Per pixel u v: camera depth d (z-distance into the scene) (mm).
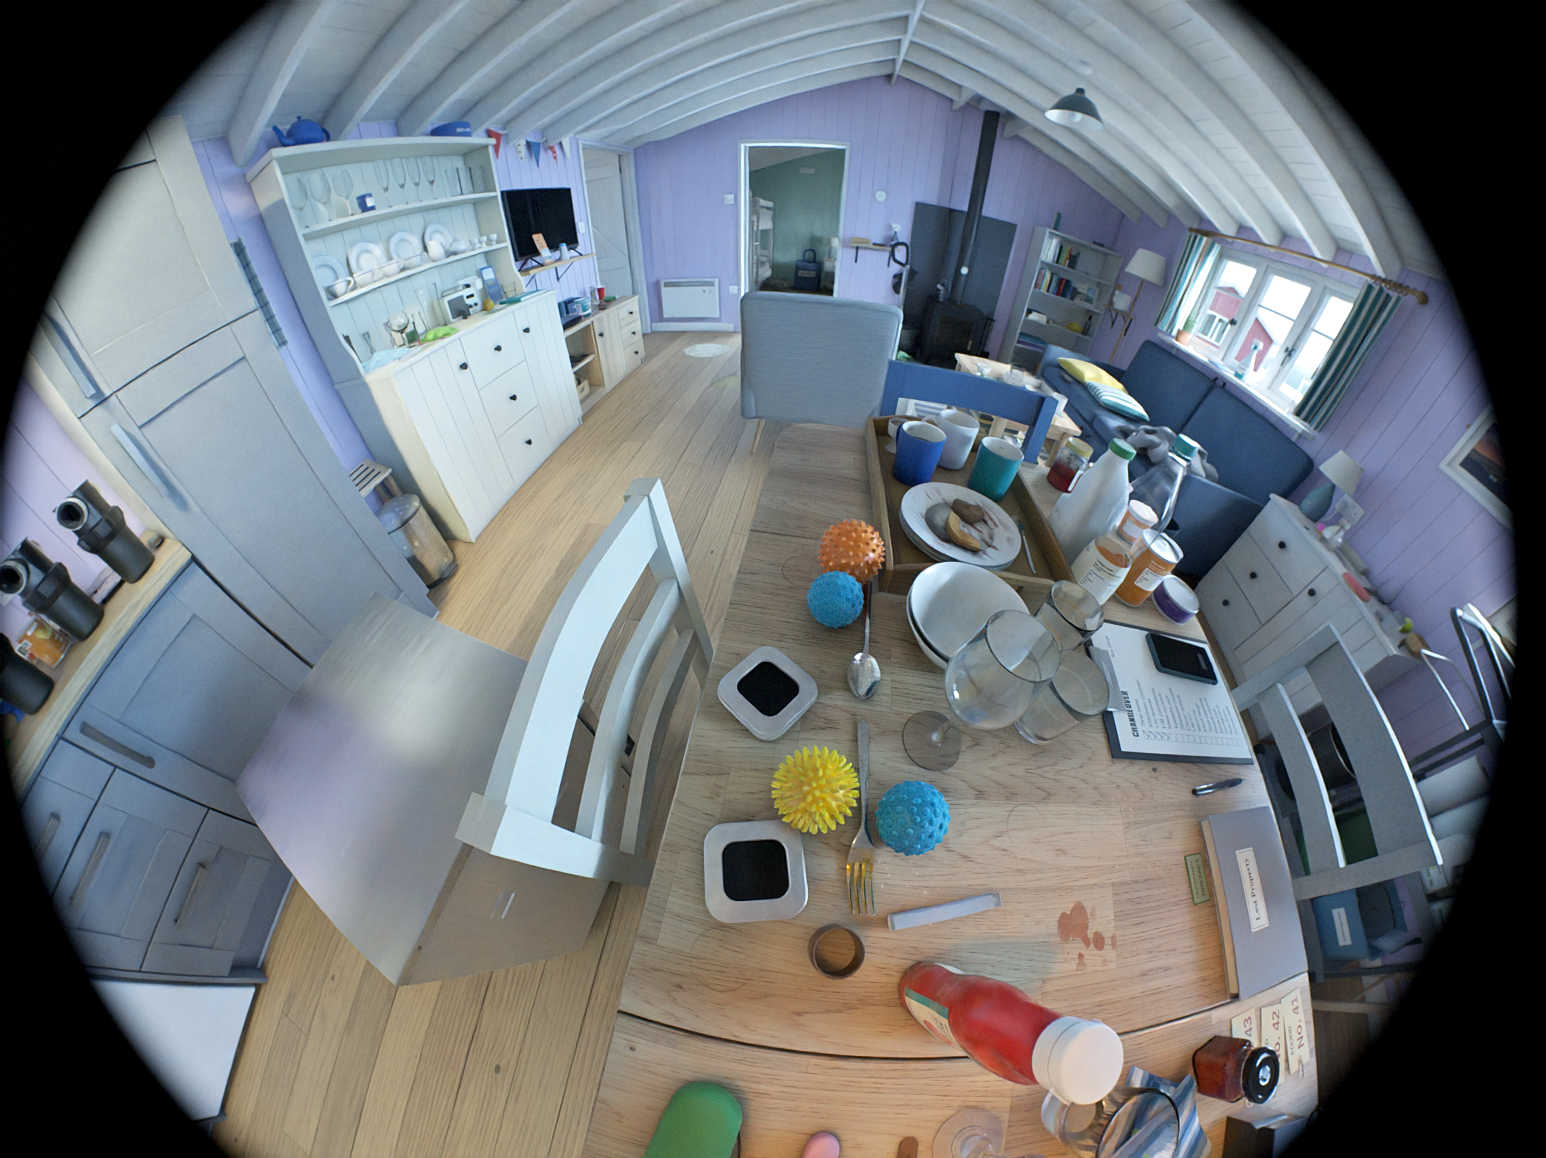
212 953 363
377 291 1115
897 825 303
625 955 773
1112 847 307
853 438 818
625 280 3450
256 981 452
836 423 1917
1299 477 970
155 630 388
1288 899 196
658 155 2533
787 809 317
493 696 494
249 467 587
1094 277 2344
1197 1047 147
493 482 1753
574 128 1544
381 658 522
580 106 1434
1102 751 379
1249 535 1157
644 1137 168
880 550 503
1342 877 178
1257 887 219
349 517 930
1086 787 354
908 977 246
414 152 897
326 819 351
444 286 1446
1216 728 371
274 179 461
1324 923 392
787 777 332
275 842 311
